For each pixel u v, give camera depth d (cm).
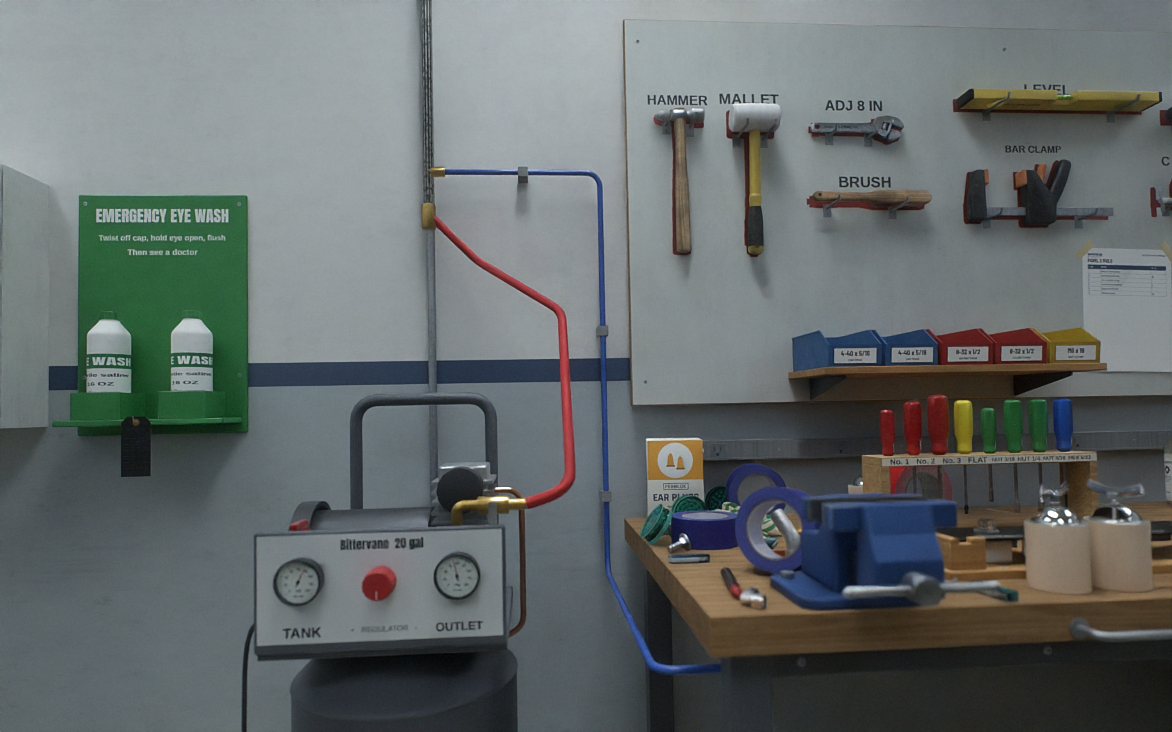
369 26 152.5
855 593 69.4
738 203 153.3
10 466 144.0
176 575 145.6
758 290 152.9
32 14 147.4
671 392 150.7
